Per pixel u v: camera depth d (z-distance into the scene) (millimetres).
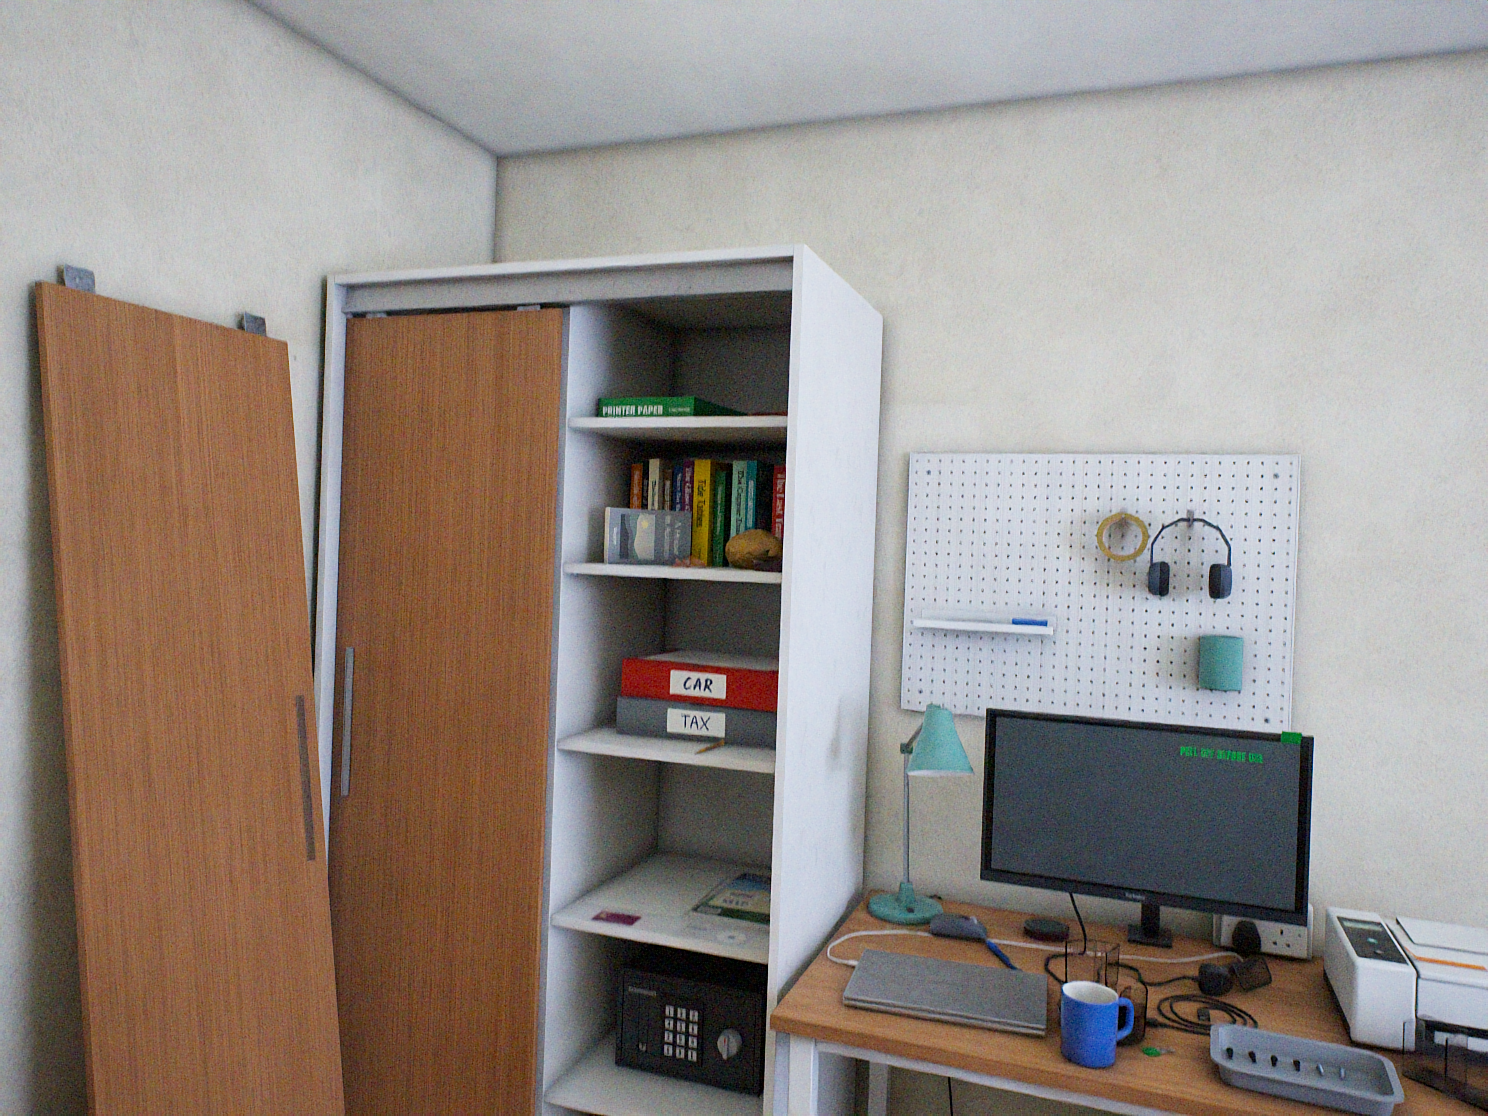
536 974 2056
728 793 2507
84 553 1636
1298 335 2126
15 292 1616
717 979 2173
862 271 2436
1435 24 1934
